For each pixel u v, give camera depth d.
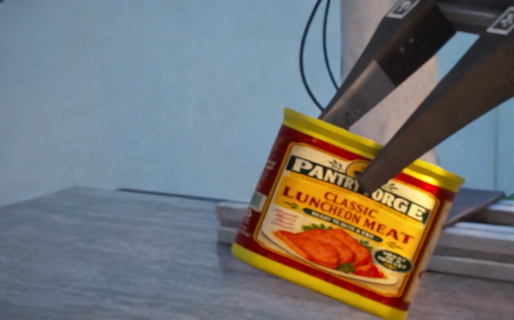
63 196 1.443
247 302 0.995
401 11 0.673
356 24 1.112
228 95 3.023
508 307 0.969
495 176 4.695
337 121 0.657
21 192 2.403
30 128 2.410
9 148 2.363
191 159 2.905
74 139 2.528
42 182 2.454
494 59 0.569
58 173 2.494
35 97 2.415
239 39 3.045
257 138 3.159
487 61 0.570
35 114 2.419
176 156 2.851
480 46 0.580
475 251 1.060
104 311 0.977
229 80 3.021
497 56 0.569
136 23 2.677
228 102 3.025
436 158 1.152
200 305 0.989
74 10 2.495
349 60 1.126
